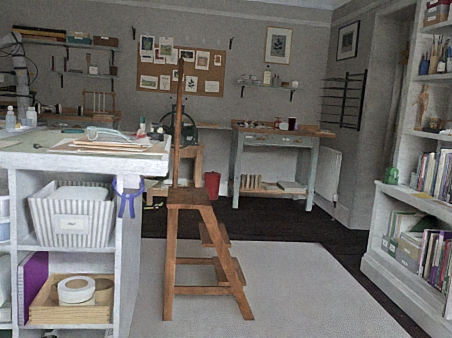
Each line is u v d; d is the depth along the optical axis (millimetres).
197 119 4785
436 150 2807
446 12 2432
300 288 2590
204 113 4783
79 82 4528
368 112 3782
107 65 4534
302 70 4843
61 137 1829
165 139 2066
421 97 2716
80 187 1568
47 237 1394
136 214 2028
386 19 3637
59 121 4011
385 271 2653
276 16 4681
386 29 3654
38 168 1356
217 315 2188
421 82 2684
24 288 1422
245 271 2785
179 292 2074
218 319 2149
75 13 4388
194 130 4159
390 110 3796
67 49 4441
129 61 4557
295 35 4753
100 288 1650
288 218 4194
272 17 4654
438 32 2550
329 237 3681
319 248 3355
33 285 1517
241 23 4643
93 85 4554
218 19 4600
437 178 2372
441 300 2142
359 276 2864
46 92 4501
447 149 2353
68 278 1576
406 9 3282
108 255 1748
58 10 4359
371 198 3956
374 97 3762
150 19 4502
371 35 3772
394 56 3713
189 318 2137
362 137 3827
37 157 1348
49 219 1374
